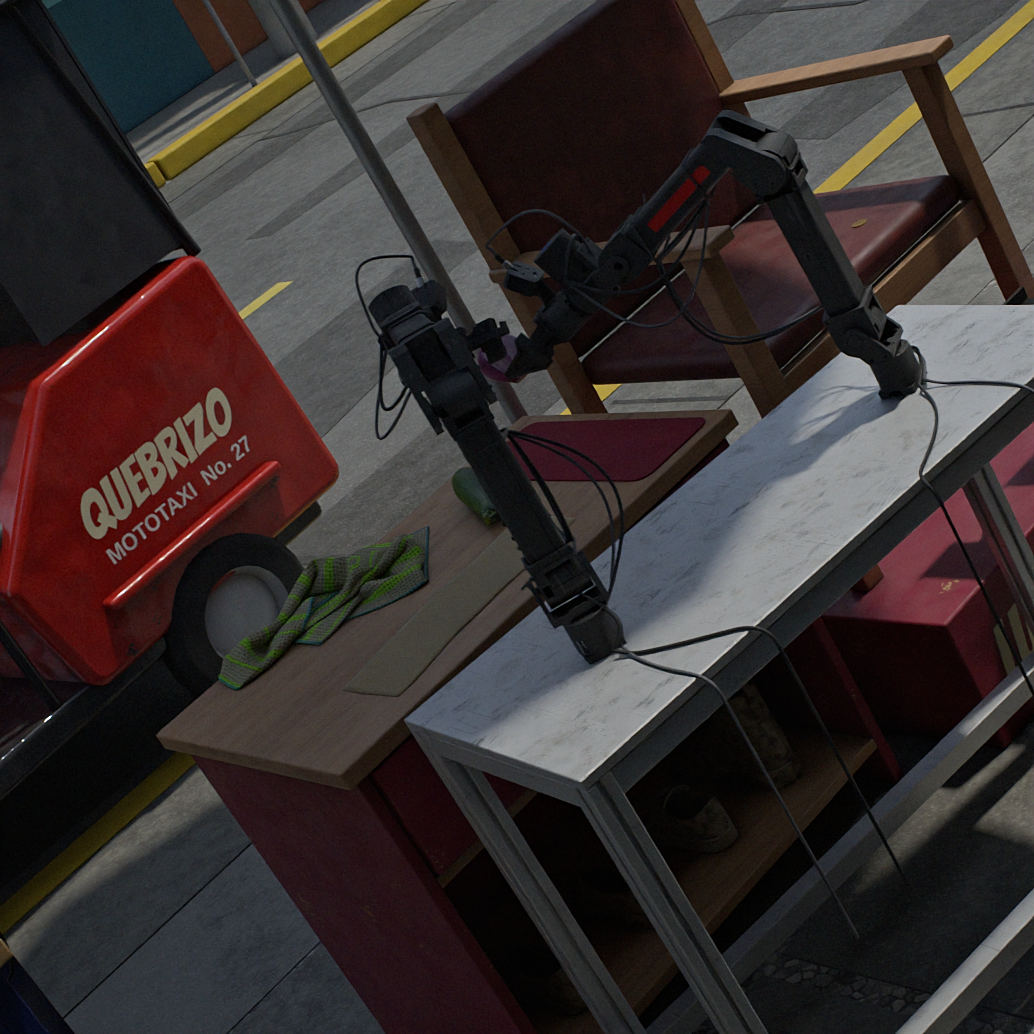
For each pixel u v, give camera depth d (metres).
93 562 4.589
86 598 4.576
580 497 3.118
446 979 3.007
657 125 3.750
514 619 2.888
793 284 3.479
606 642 2.556
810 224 2.695
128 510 4.648
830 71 3.620
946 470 2.594
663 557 2.724
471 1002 2.997
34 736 4.512
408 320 2.642
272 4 3.303
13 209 4.512
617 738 2.379
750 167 2.658
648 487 3.033
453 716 2.625
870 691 3.493
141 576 4.627
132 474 4.657
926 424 2.684
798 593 2.482
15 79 4.521
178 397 4.738
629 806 2.378
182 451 4.743
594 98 3.659
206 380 4.788
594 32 3.655
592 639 2.552
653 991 3.088
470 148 3.500
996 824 3.186
